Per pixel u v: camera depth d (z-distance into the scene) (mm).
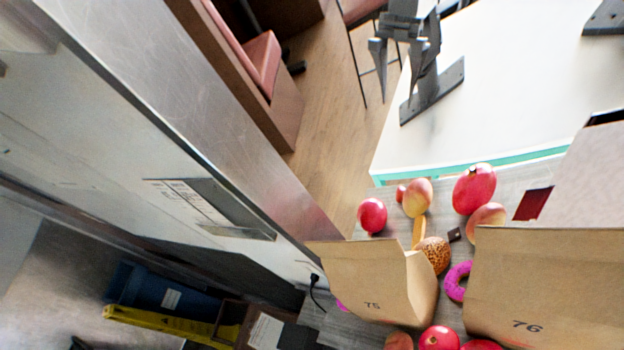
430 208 687
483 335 512
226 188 522
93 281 2329
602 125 365
